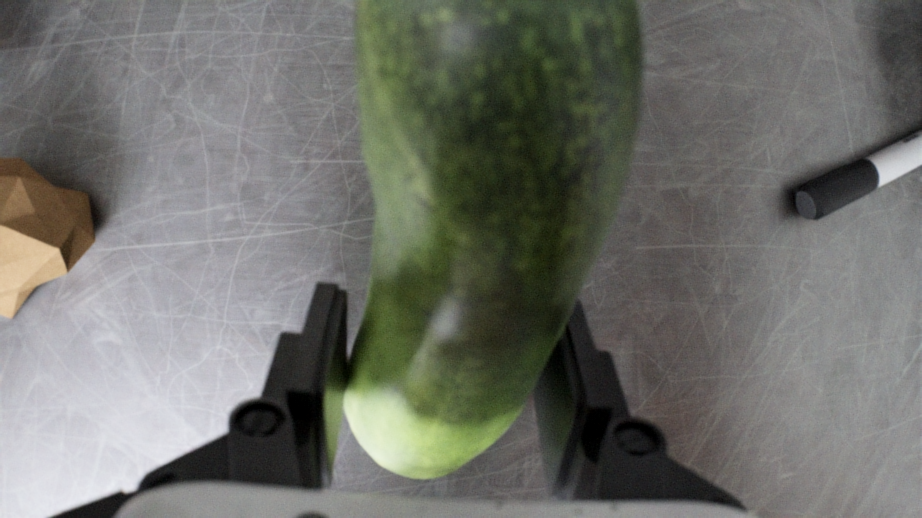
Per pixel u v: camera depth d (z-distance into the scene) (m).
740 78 0.286
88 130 0.242
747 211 0.288
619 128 0.077
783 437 0.296
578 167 0.077
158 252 0.249
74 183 0.242
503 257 0.088
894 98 0.303
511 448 0.274
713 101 0.284
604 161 0.079
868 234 0.301
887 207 0.303
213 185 0.252
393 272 0.111
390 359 0.132
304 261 0.259
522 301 0.098
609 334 0.279
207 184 0.252
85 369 0.245
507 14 0.062
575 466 0.126
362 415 0.159
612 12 0.066
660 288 0.282
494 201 0.079
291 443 0.109
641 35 0.075
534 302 0.099
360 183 0.261
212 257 0.253
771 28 0.289
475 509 0.084
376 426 0.156
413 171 0.081
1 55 0.233
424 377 0.128
